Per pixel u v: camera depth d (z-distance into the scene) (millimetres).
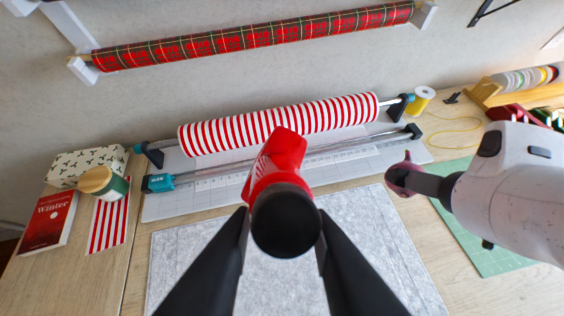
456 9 581
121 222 591
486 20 630
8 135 633
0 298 503
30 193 898
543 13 650
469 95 786
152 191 605
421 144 655
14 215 1020
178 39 443
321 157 649
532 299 441
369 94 611
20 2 334
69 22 420
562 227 134
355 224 547
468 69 796
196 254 529
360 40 602
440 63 741
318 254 94
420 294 455
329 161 639
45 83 527
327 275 81
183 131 570
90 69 455
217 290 64
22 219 1068
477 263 481
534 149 193
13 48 452
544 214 146
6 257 1422
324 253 84
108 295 492
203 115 722
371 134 689
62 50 474
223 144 589
